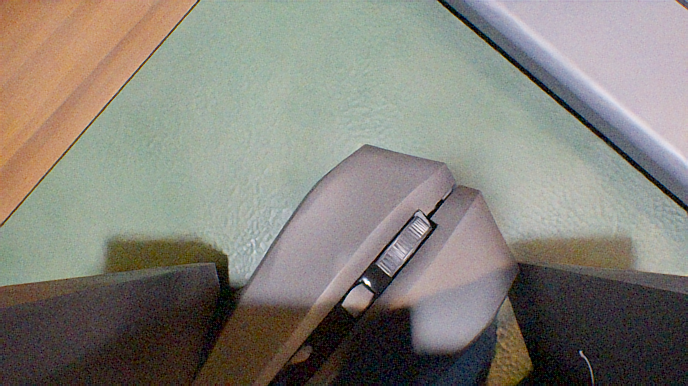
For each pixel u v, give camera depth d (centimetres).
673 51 13.2
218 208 16.1
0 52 17.9
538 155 15.0
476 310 11.9
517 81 15.4
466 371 14.5
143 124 16.8
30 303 6.1
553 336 10.5
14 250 16.8
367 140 15.7
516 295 13.0
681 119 12.9
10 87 17.6
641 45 13.3
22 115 17.4
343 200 12.7
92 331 7.5
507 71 15.5
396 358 11.5
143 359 9.2
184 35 17.0
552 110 15.1
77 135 17.0
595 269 10.1
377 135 15.7
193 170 16.3
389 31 16.1
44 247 16.6
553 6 13.7
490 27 14.5
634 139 13.3
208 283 13.1
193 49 16.9
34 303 6.1
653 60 13.2
